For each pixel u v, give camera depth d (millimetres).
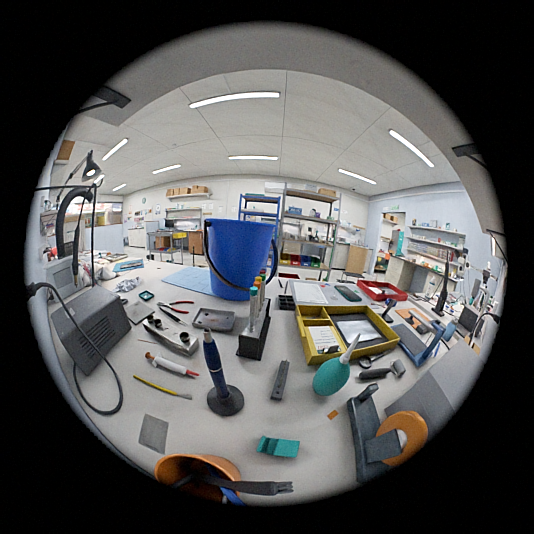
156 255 3598
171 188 4095
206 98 752
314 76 395
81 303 102
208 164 3017
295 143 1921
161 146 1617
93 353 76
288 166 3056
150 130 1001
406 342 219
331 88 501
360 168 2159
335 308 414
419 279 1738
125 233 4713
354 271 3305
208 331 98
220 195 4132
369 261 3784
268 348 279
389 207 2760
